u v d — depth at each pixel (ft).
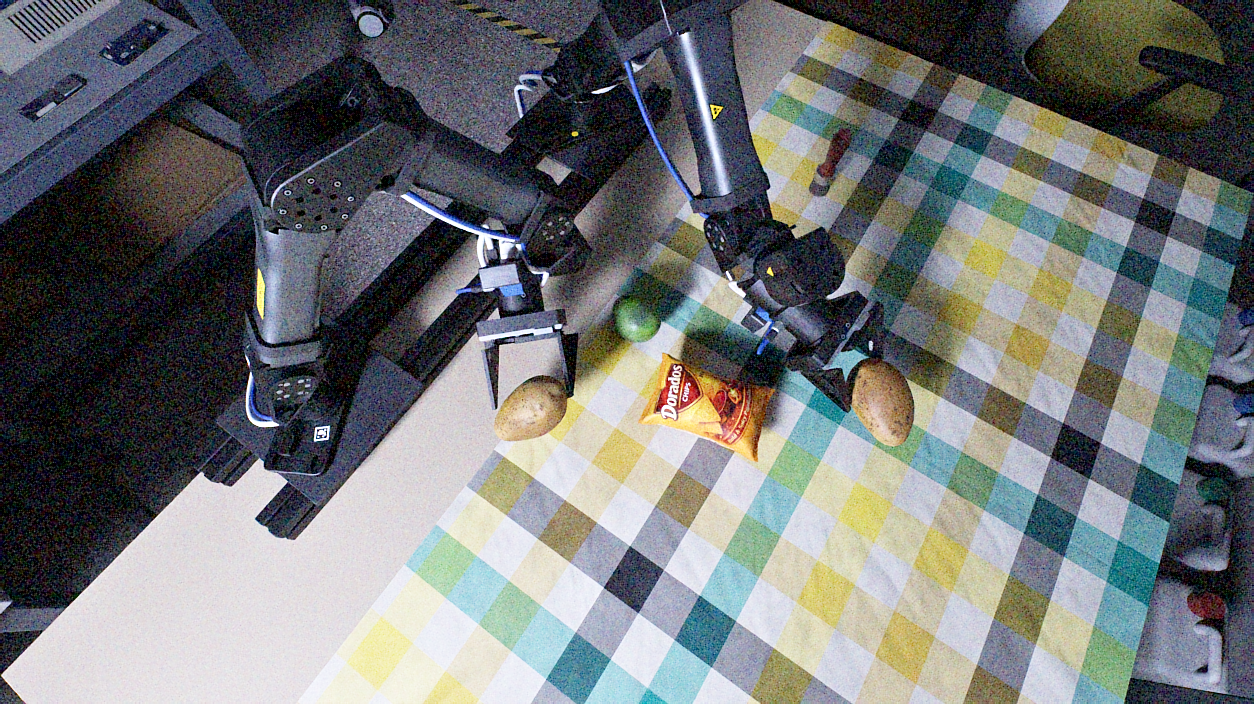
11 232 5.540
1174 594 3.477
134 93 4.315
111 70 4.395
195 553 2.220
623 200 2.947
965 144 3.103
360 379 2.365
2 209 3.991
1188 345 2.591
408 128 1.354
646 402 2.478
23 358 4.972
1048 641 2.085
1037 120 3.178
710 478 2.338
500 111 6.882
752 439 2.245
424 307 2.681
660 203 2.939
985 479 2.335
